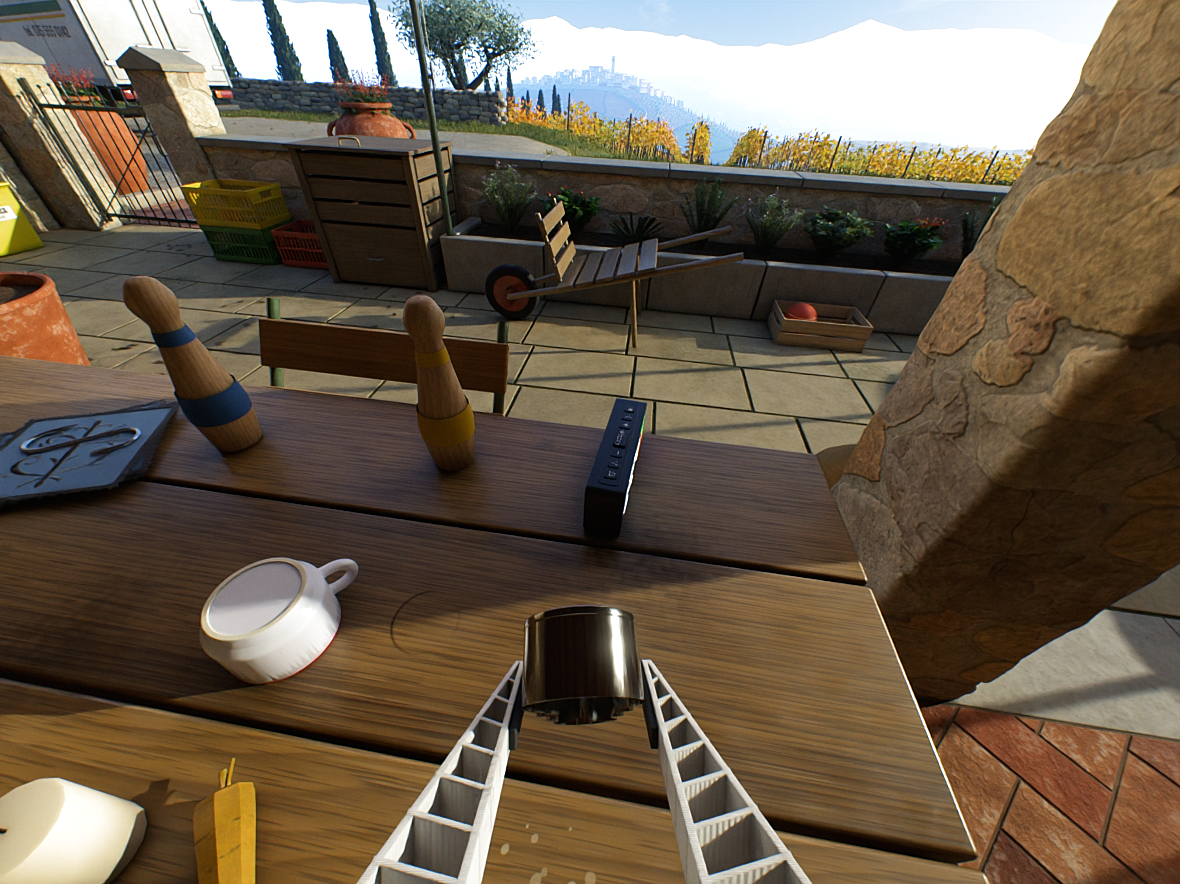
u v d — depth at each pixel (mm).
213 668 361
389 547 461
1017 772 957
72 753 313
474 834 80
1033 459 586
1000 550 713
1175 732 1031
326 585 380
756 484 559
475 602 417
